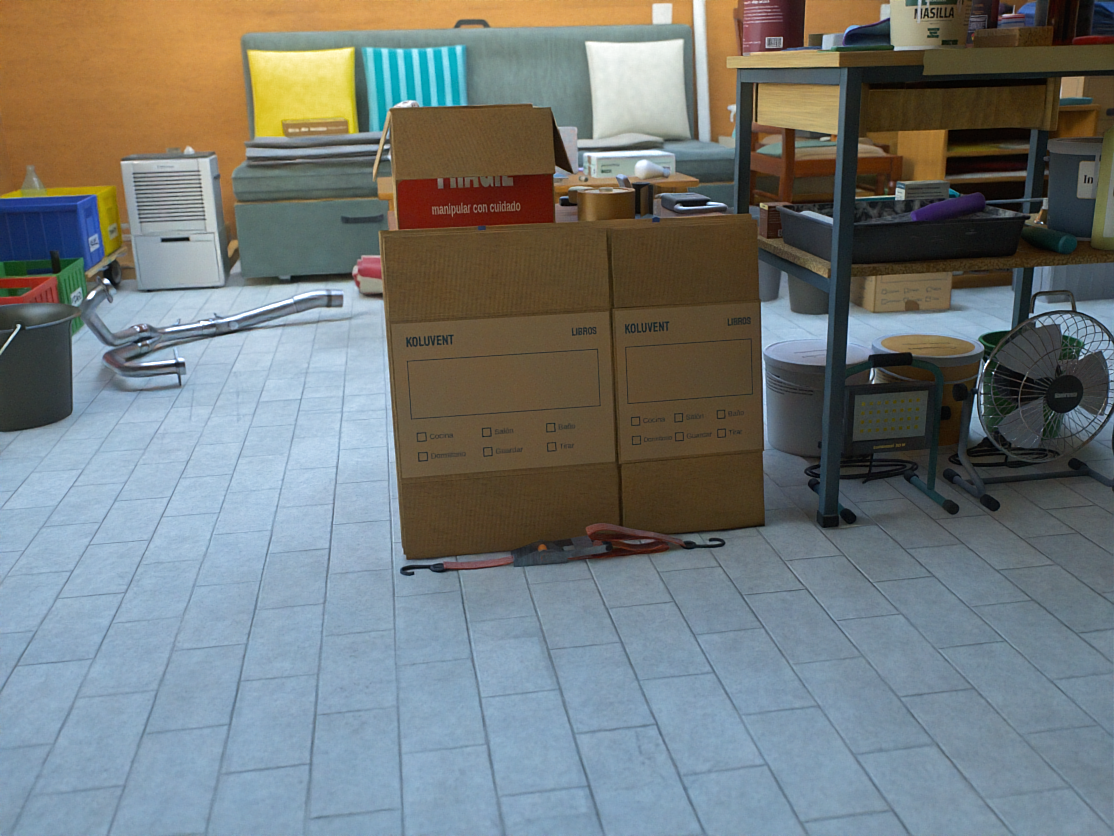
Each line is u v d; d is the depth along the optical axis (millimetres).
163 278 3994
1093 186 1881
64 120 4617
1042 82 1731
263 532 1880
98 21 4527
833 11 4989
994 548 1747
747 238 1776
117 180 4719
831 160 3655
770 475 2079
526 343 1734
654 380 1777
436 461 1738
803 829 1120
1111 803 1146
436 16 4728
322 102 4398
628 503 1796
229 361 3009
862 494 1977
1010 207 3973
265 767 1242
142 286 3991
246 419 2499
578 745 1268
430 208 1794
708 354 1789
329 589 1666
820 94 1810
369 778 1218
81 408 2615
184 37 4596
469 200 1801
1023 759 1222
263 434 2392
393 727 1312
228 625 1565
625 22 4859
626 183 1970
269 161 3947
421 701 1364
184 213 3940
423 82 4450
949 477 2013
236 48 4640
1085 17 2004
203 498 2038
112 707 1368
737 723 1302
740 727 1294
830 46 1763
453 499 1752
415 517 1746
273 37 4474
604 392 1764
